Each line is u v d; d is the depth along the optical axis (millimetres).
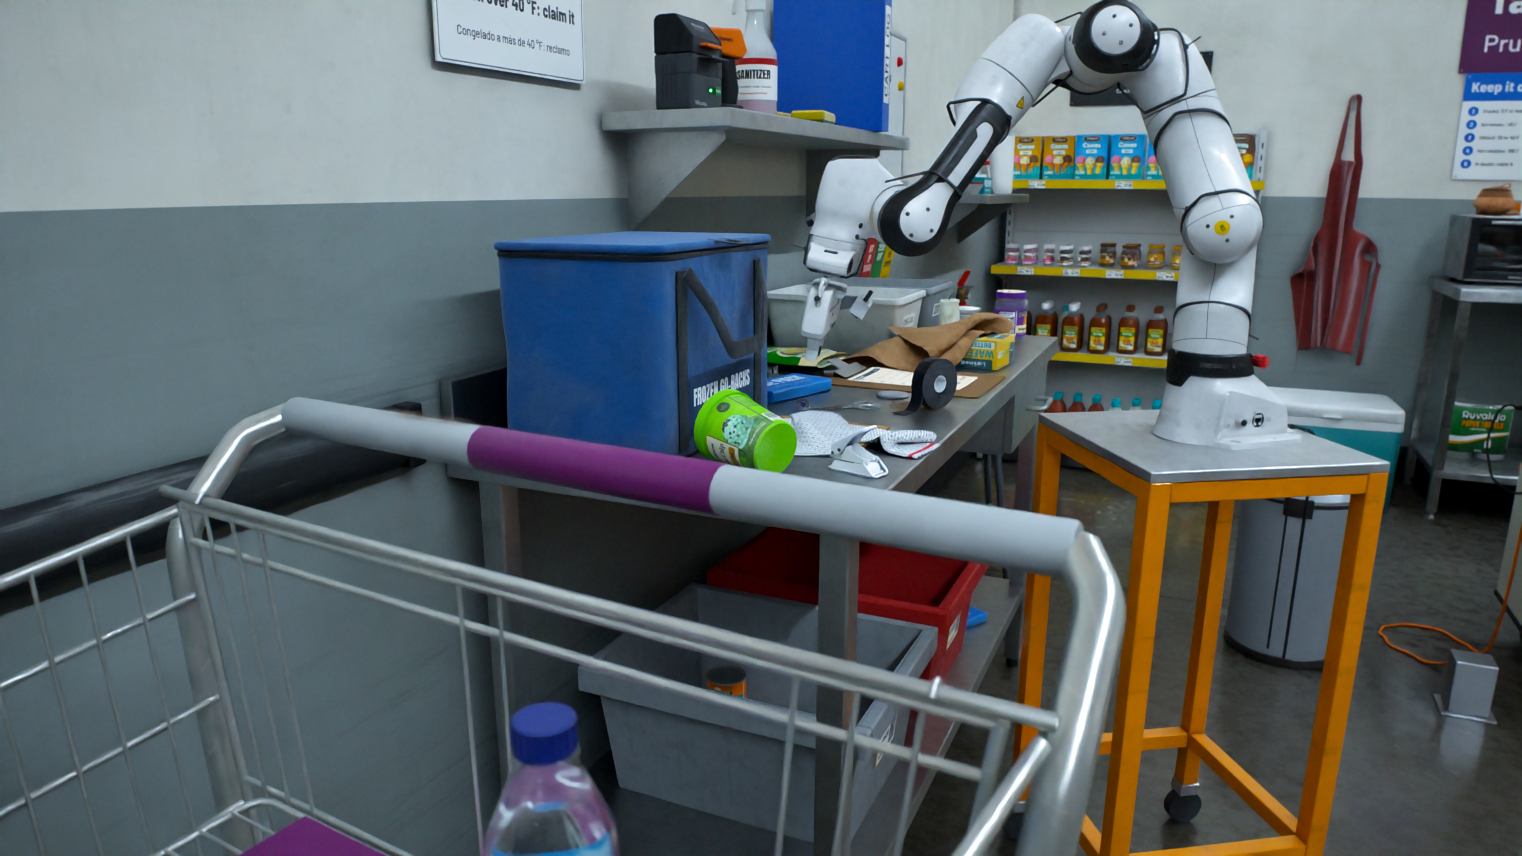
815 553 2321
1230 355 1489
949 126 3706
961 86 1500
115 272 935
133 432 968
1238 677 2552
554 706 440
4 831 887
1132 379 4652
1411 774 2111
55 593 913
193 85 987
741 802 1582
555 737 420
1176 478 1376
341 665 1249
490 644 1521
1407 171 4056
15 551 850
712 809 1614
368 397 1246
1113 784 1501
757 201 2236
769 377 1910
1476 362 4097
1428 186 4036
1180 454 1464
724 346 1320
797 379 1771
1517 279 3621
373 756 1315
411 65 1252
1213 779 2106
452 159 1338
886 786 1694
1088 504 3977
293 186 1111
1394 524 3723
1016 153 4438
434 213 1318
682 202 1925
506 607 1434
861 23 2112
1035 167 4416
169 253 984
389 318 1265
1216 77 4282
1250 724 2324
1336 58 4076
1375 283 4162
